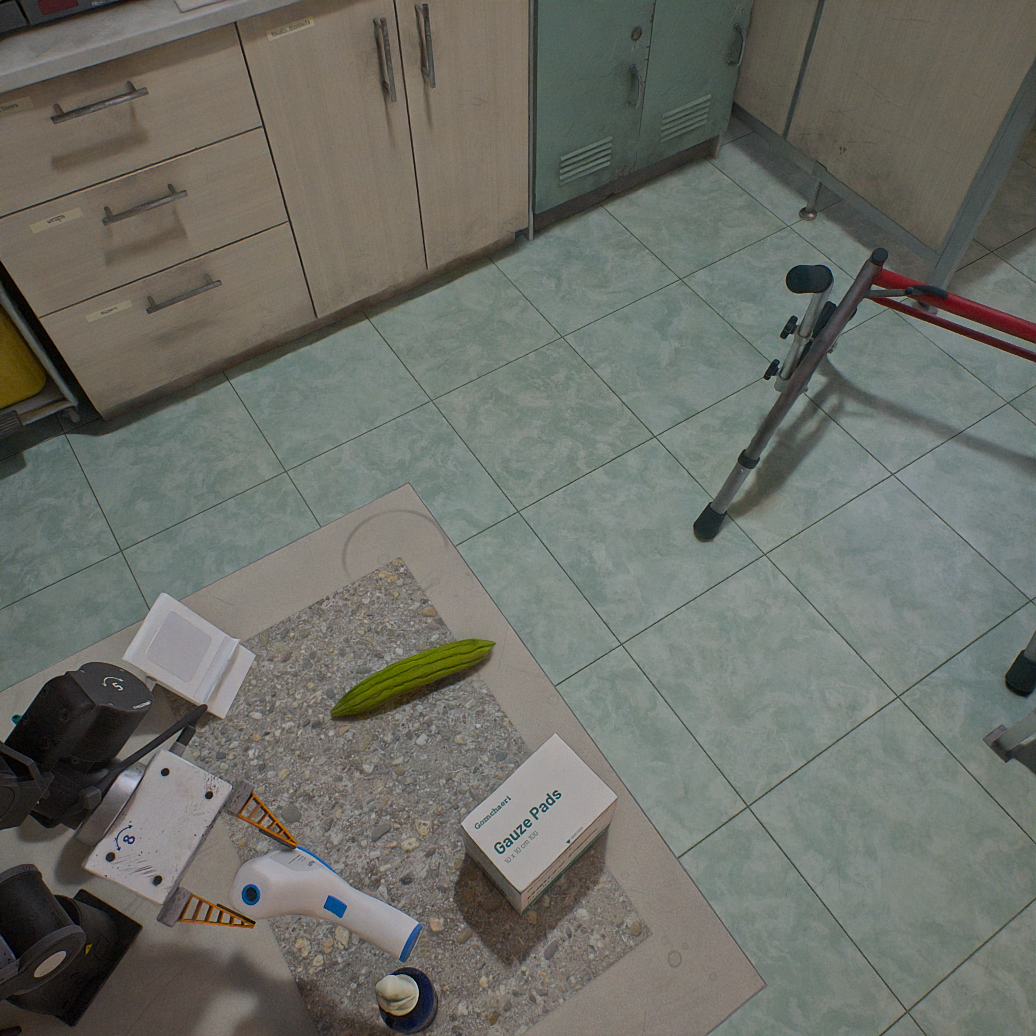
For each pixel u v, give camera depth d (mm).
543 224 2569
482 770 955
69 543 1999
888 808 1683
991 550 1991
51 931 739
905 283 1809
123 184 1715
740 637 1874
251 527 2022
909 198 2269
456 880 895
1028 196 2654
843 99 2301
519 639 1041
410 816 929
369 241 2151
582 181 2460
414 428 2179
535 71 2115
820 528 2022
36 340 1920
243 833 920
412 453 2137
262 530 2018
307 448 2145
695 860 1631
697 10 2254
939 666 1841
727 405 2219
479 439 2160
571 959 857
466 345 2330
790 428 2179
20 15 1490
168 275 1910
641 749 1743
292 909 705
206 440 2158
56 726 612
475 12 1874
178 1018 832
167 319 1988
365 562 1097
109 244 1786
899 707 1791
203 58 1632
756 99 2555
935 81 2062
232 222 1905
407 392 2242
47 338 2339
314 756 964
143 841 662
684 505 2056
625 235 2565
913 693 1807
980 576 1955
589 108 2284
